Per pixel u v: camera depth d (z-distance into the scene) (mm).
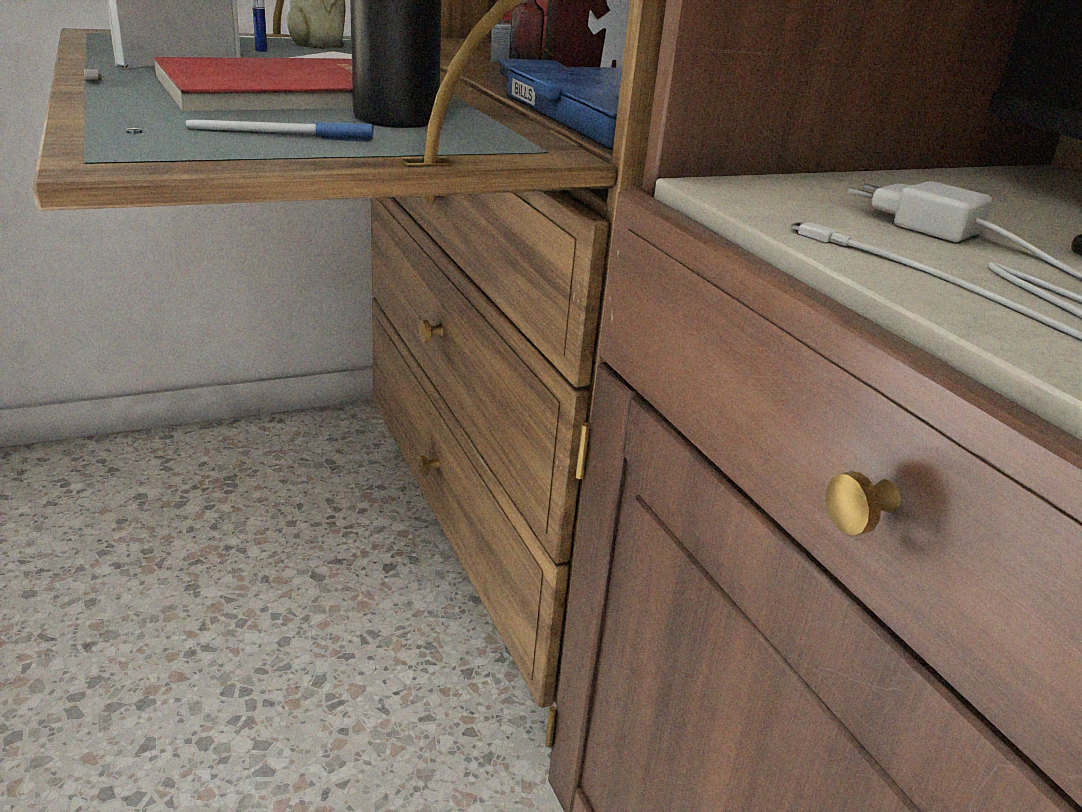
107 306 1537
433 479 1290
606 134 761
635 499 677
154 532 1392
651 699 695
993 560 379
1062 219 610
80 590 1267
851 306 467
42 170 598
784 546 513
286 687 1140
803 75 635
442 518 1272
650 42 688
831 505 426
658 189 624
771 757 556
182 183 605
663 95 603
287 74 875
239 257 1586
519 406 943
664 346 601
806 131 658
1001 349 400
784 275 499
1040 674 365
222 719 1089
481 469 1089
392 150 716
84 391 1588
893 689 447
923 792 444
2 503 1427
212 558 1349
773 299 493
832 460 463
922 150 710
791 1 604
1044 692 364
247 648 1194
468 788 1030
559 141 795
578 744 836
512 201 889
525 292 888
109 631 1202
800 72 632
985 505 379
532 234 854
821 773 512
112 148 657
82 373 1573
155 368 1619
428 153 681
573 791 865
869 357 432
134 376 1611
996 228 534
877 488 425
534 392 900
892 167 706
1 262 1441
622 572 719
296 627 1235
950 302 449
